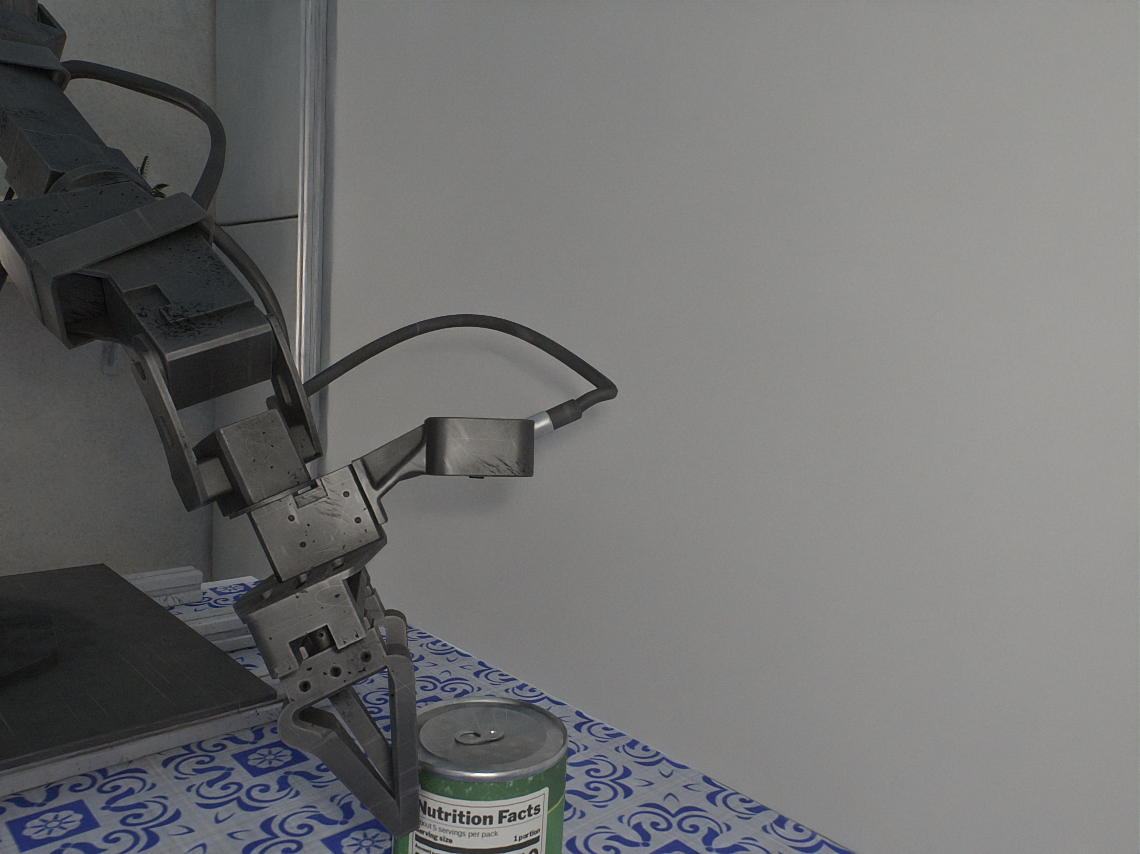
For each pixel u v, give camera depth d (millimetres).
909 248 474
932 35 463
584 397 410
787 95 526
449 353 785
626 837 512
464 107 756
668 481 603
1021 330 435
